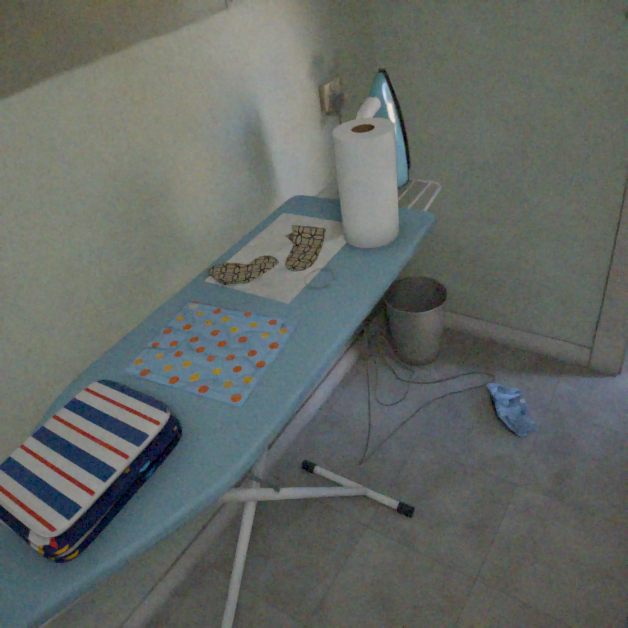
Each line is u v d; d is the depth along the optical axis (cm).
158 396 82.2
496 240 179.4
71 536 60.4
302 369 81.5
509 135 156.4
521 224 170.6
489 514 148.7
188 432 75.3
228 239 131.2
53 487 65.0
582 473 152.8
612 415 166.8
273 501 164.6
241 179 129.9
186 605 142.3
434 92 162.5
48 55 84.1
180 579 146.7
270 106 132.3
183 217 117.4
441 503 154.3
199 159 117.2
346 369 202.5
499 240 178.7
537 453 161.5
